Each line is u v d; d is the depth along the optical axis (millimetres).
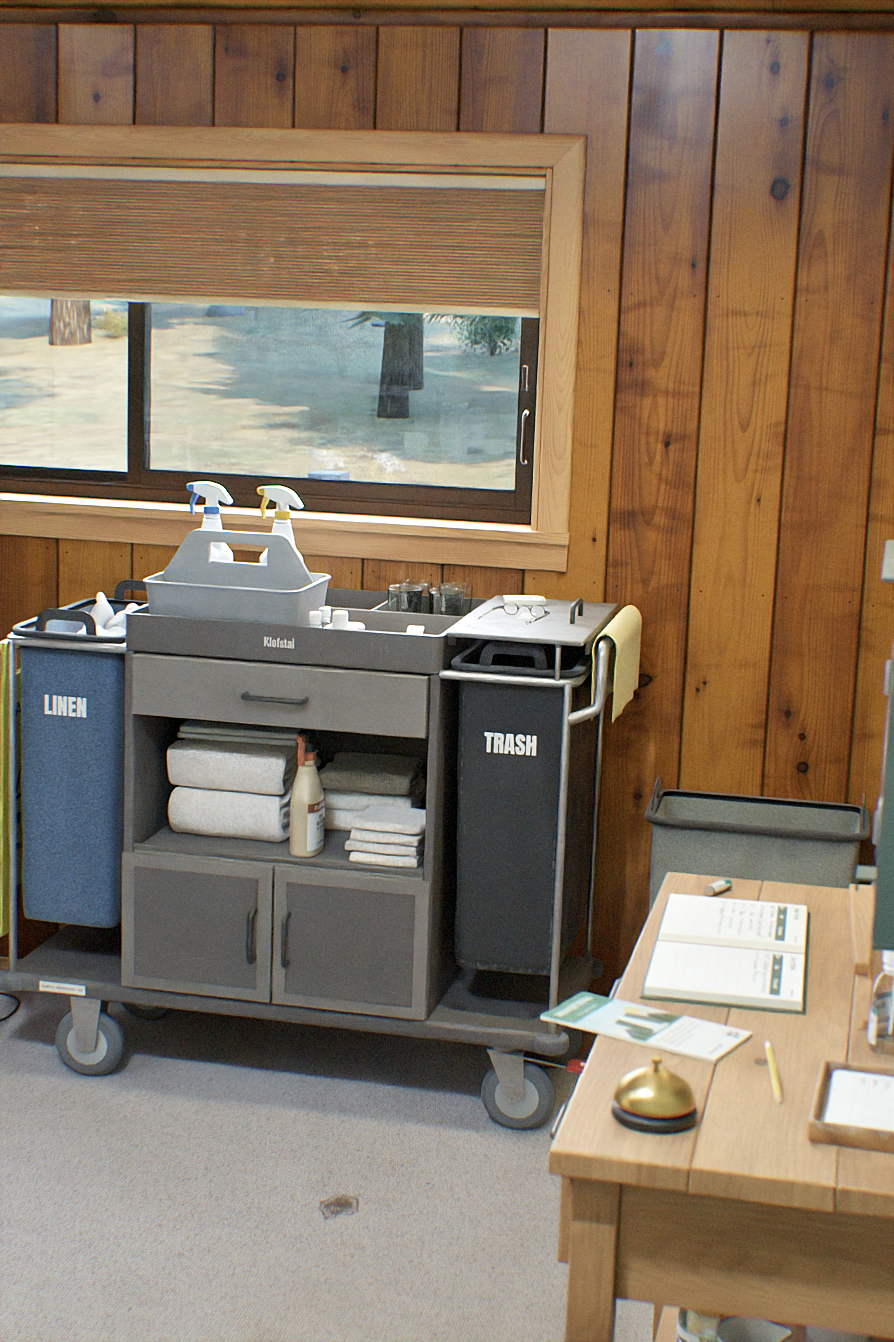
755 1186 1936
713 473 4252
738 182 4135
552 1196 3816
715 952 2529
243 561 4520
